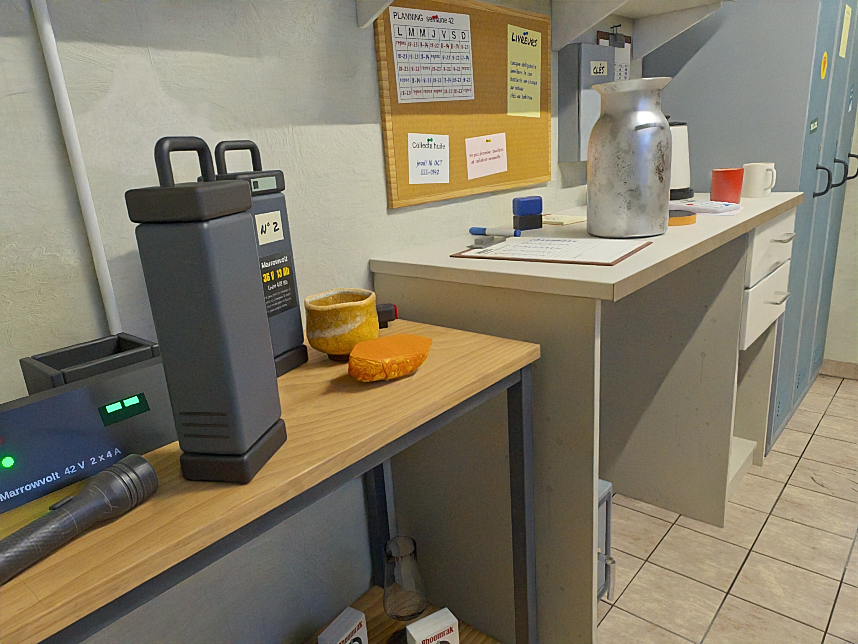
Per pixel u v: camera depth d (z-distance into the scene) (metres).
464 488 1.228
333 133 1.118
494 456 1.152
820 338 2.591
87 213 0.810
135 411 0.693
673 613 1.474
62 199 0.802
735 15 1.841
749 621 1.439
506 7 1.431
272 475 0.625
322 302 0.981
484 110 1.421
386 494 1.373
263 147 1.013
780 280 1.802
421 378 0.855
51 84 0.765
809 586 1.534
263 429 0.639
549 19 1.572
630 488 1.931
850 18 2.061
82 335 0.843
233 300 0.581
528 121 1.565
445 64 1.297
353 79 1.136
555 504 1.086
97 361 0.709
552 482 1.077
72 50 0.788
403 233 1.295
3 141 0.746
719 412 1.684
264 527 0.615
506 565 1.208
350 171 1.161
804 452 2.142
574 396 1.000
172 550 0.528
